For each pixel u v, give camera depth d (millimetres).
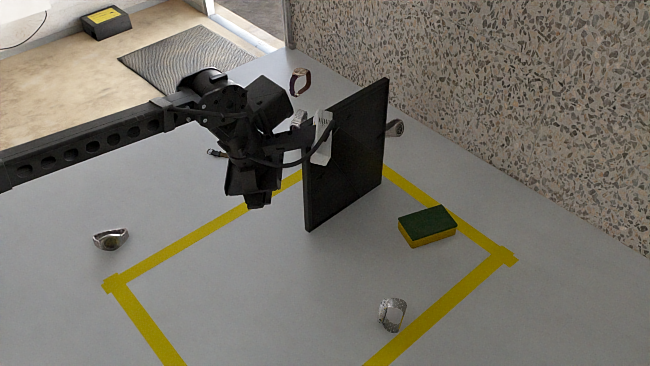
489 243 1257
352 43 1656
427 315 1126
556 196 1331
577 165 1246
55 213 1361
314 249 1258
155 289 1190
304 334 1102
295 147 887
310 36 1803
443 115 1500
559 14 1117
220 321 1129
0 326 1134
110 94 3169
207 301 1165
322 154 849
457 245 1256
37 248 1282
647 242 1199
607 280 1176
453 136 1507
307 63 1826
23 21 3453
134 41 3598
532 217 1311
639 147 1115
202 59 3408
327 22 1703
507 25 1221
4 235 1314
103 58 3456
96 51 3519
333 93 1699
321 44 1777
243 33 3628
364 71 1673
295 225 1312
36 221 1344
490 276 1192
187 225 1321
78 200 1392
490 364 1046
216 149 1521
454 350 1069
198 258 1248
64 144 669
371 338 1092
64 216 1353
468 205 1344
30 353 1088
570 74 1158
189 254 1257
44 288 1200
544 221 1301
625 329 1092
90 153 714
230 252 1258
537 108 1259
